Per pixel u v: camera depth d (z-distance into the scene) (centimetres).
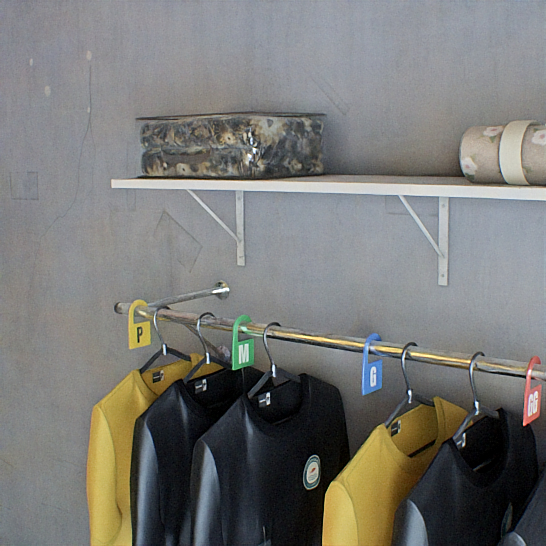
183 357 181.9
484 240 161.3
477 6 155.0
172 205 211.9
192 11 199.1
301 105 183.4
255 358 201.8
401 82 167.5
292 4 181.1
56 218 241.9
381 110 171.3
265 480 156.2
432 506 122.3
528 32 149.7
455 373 169.1
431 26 161.6
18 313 260.5
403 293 174.2
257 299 198.9
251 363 165.9
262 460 155.5
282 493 161.2
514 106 153.6
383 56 169.2
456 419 154.3
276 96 187.3
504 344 161.6
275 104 187.8
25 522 276.2
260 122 159.2
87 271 236.3
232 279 202.9
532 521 110.4
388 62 168.7
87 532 254.7
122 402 168.0
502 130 130.5
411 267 172.2
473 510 131.2
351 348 146.7
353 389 185.3
